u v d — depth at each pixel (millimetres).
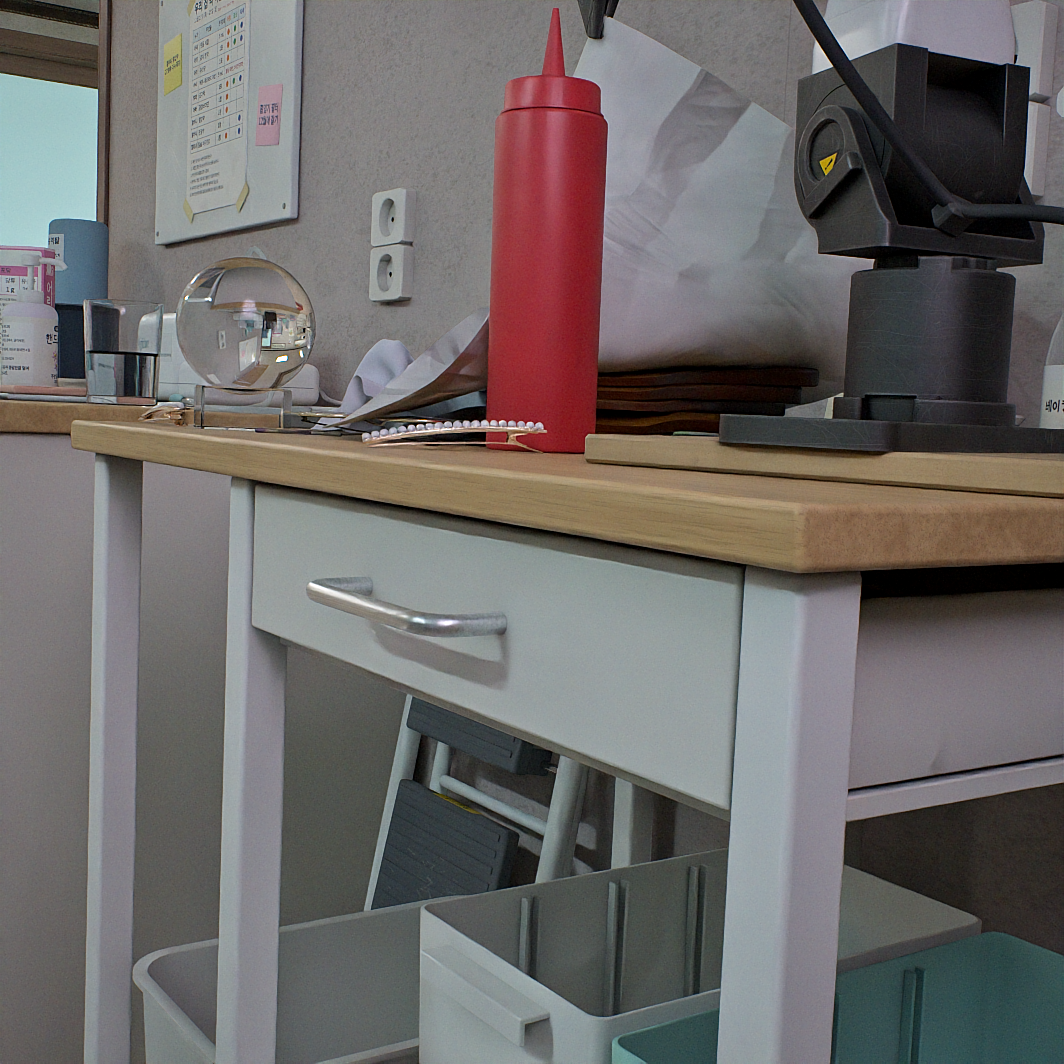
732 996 392
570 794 1150
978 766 459
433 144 1437
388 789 1369
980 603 451
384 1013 985
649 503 401
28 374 1566
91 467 1234
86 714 1254
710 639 401
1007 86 547
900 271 529
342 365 1615
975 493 444
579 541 454
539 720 473
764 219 791
